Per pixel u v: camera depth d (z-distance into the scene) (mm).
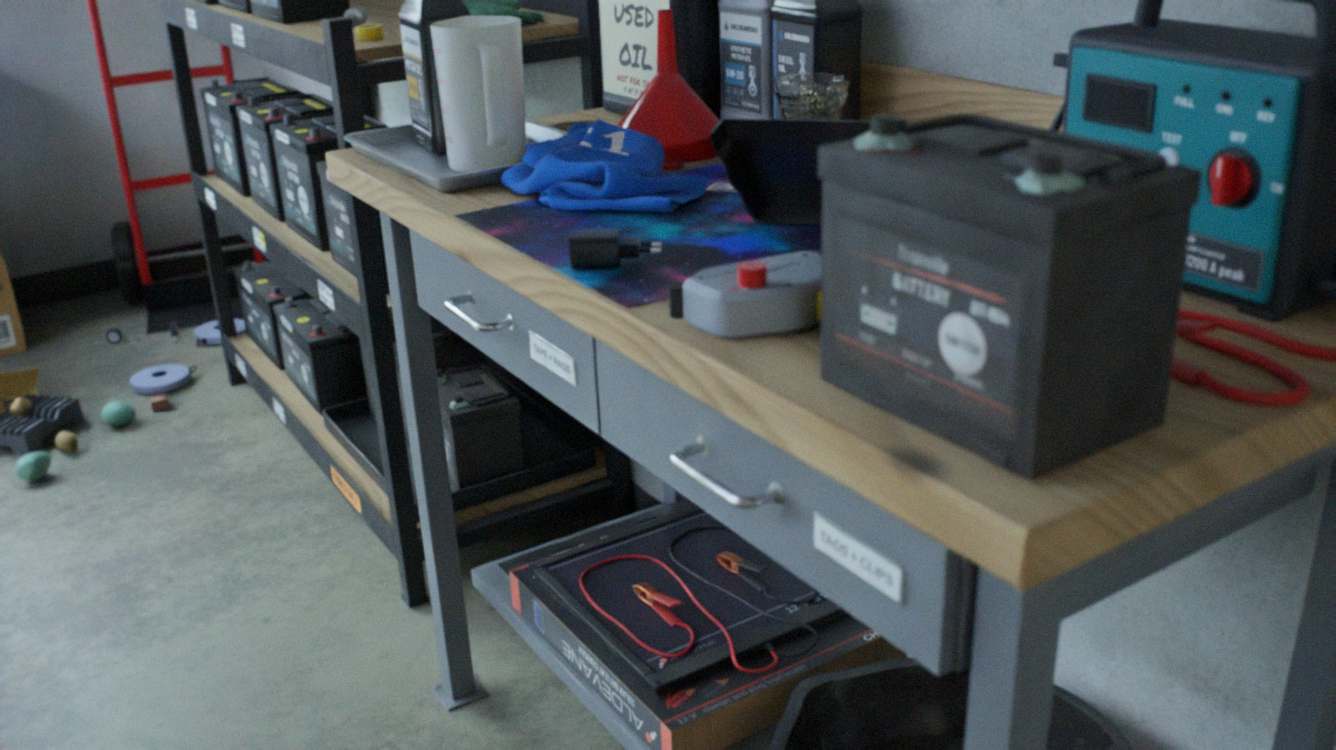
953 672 1467
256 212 2568
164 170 3825
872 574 855
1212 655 1278
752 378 875
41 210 3665
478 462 2229
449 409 2193
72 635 2107
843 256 810
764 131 1208
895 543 828
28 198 3635
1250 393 802
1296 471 909
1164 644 1331
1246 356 864
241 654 2043
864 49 1511
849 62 1454
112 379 3171
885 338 795
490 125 1380
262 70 3891
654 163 1388
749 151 1225
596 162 1291
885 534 835
